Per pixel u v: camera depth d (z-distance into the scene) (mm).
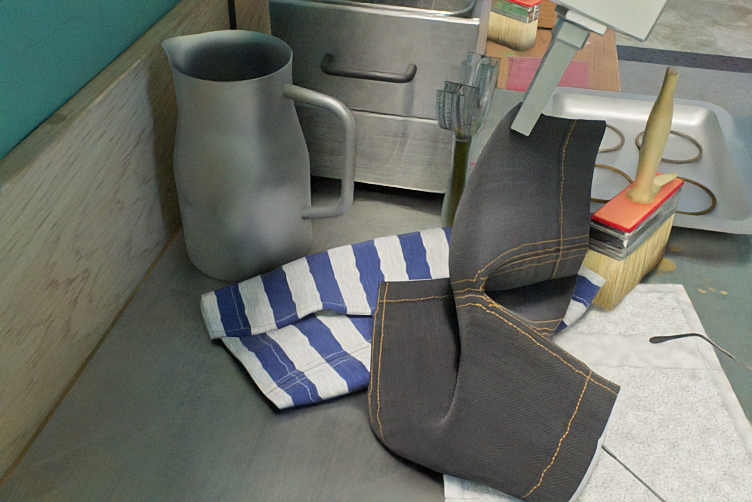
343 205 562
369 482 457
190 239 587
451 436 442
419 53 602
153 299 576
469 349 462
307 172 576
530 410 442
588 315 573
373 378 499
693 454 476
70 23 482
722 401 511
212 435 480
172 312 566
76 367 513
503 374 449
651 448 479
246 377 518
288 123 541
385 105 636
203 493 447
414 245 587
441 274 580
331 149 674
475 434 438
